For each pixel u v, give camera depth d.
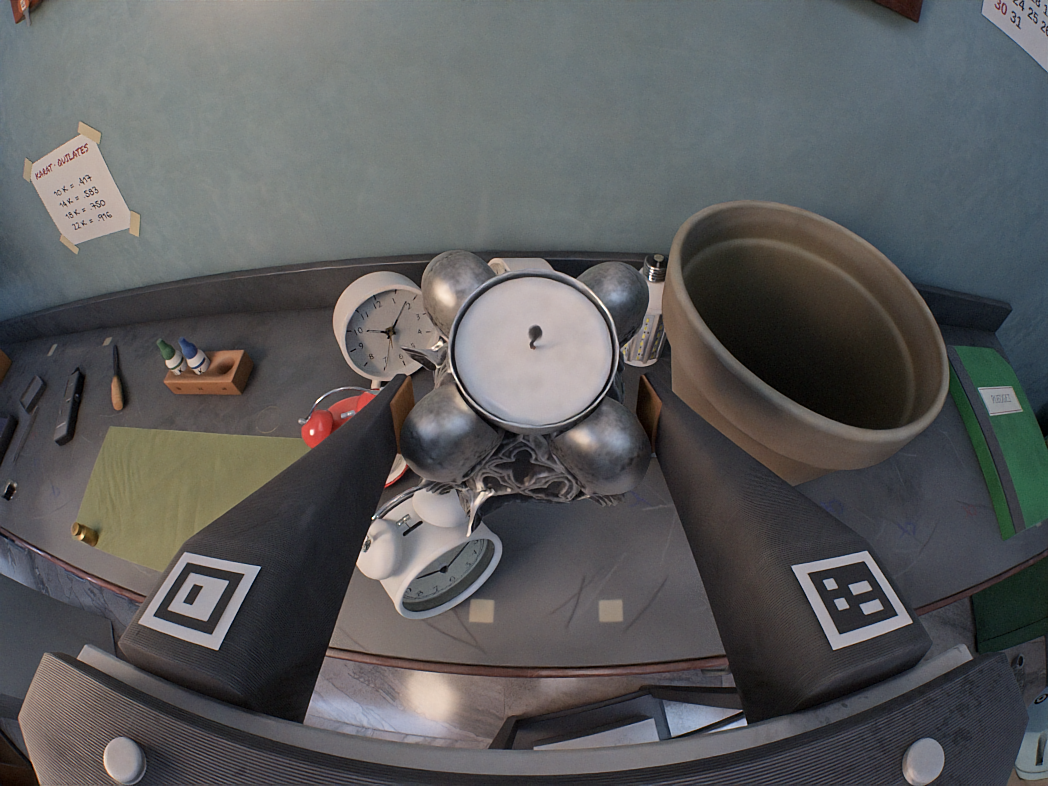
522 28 0.320
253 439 0.480
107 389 0.540
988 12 0.152
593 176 0.450
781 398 0.234
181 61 0.303
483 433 0.105
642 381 0.122
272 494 0.070
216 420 0.499
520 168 0.446
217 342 0.576
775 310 0.420
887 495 0.401
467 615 0.372
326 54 0.332
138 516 0.421
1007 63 0.188
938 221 0.412
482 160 0.439
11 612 0.594
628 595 0.376
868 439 0.217
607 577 0.386
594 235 0.515
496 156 0.435
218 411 0.506
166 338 0.591
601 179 0.452
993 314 0.500
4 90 0.220
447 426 0.101
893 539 0.371
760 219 0.362
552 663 0.345
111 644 0.991
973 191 0.354
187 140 0.385
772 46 0.300
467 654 0.352
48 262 0.497
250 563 0.055
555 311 0.108
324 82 0.356
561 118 0.396
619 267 0.114
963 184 0.353
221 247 0.523
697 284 0.383
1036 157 0.261
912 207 0.408
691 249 0.350
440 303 0.113
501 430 0.114
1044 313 0.480
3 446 0.467
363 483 0.088
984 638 0.820
